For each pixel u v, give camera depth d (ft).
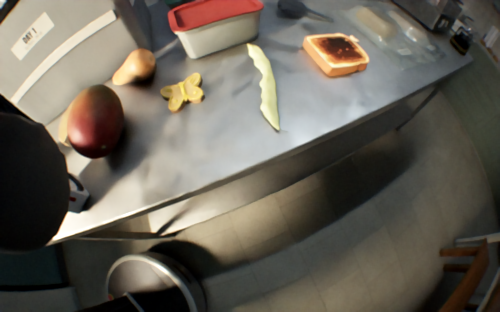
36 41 0.537
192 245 3.287
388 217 3.138
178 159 0.849
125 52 1.063
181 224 2.802
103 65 1.044
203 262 3.136
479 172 2.979
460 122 3.856
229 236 3.335
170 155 0.861
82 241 3.279
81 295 2.586
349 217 3.272
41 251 2.250
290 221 3.372
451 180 3.157
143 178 0.820
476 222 2.362
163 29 1.407
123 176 0.831
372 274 2.678
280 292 2.792
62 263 2.842
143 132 0.931
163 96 0.983
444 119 3.986
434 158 3.515
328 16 1.340
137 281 2.255
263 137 0.865
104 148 0.725
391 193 3.346
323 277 2.829
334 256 2.983
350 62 0.964
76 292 2.600
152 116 0.971
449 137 3.701
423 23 1.389
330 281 2.772
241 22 1.318
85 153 0.684
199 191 0.814
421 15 1.339
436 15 1.105
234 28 1.281
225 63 1.099
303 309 2.580
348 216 3.283
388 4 1.642
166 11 1.610
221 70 1.073
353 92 0.947
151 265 2.388
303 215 3.396
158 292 2.188
